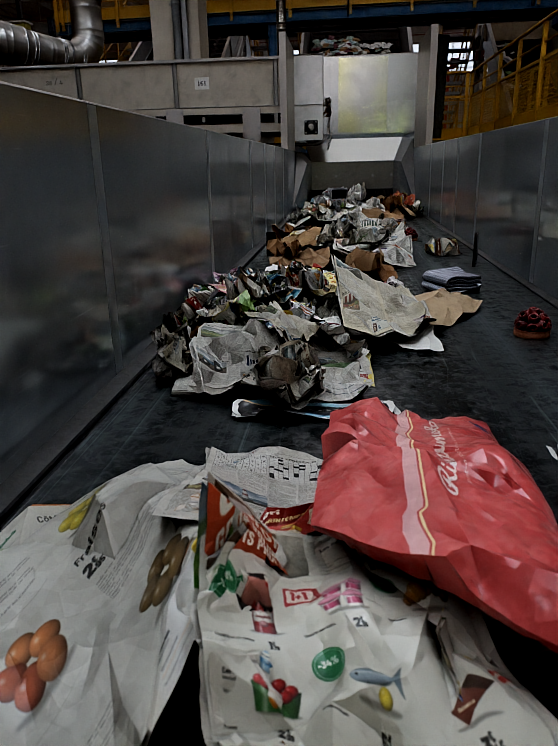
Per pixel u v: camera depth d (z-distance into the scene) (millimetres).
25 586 609
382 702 448
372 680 458
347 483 645
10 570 628
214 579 504
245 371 1259
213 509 528
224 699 450
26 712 500
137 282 1518
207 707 448
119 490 670
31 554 651
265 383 1147
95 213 1248
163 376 1358
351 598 529
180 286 1924
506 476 625
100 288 1285
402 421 903
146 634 511
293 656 484
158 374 1345
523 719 423
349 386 1249
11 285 933
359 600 528
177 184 1858
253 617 506
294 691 463
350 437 749
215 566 509
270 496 823
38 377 1027
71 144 1128
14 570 628
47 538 684
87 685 506
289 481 880
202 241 2211
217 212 2465
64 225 1108
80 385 1196
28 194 977
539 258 2178
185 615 524
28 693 514
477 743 423
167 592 543
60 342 1105
